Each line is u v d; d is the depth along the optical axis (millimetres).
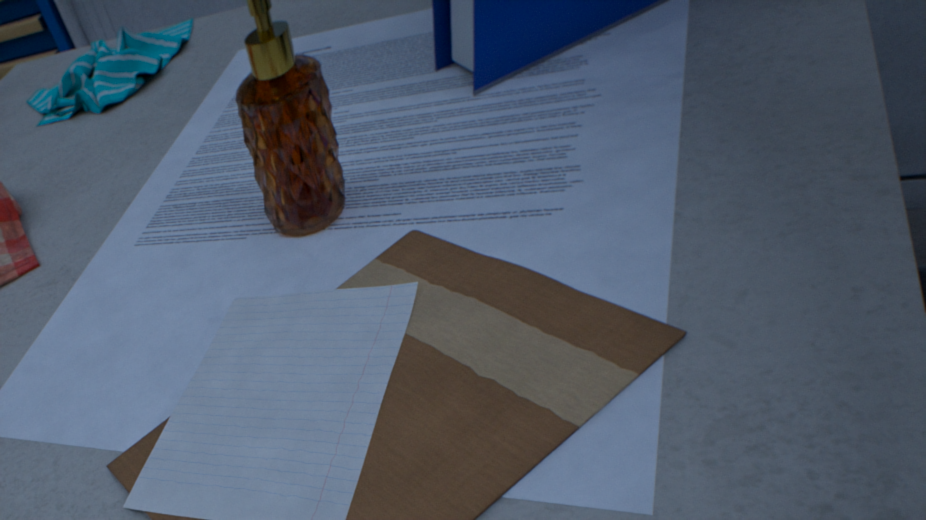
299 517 353
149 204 626
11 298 609
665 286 368
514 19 511
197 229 570
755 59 457
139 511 400
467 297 406
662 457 310
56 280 601
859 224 349
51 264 622
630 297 371
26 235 676
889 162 367
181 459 408
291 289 478
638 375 338
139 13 1412
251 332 461
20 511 435
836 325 320
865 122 390
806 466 286
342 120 598
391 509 338
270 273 498
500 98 534
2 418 503
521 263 416
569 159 460
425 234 459
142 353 492
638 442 318
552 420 337
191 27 874
